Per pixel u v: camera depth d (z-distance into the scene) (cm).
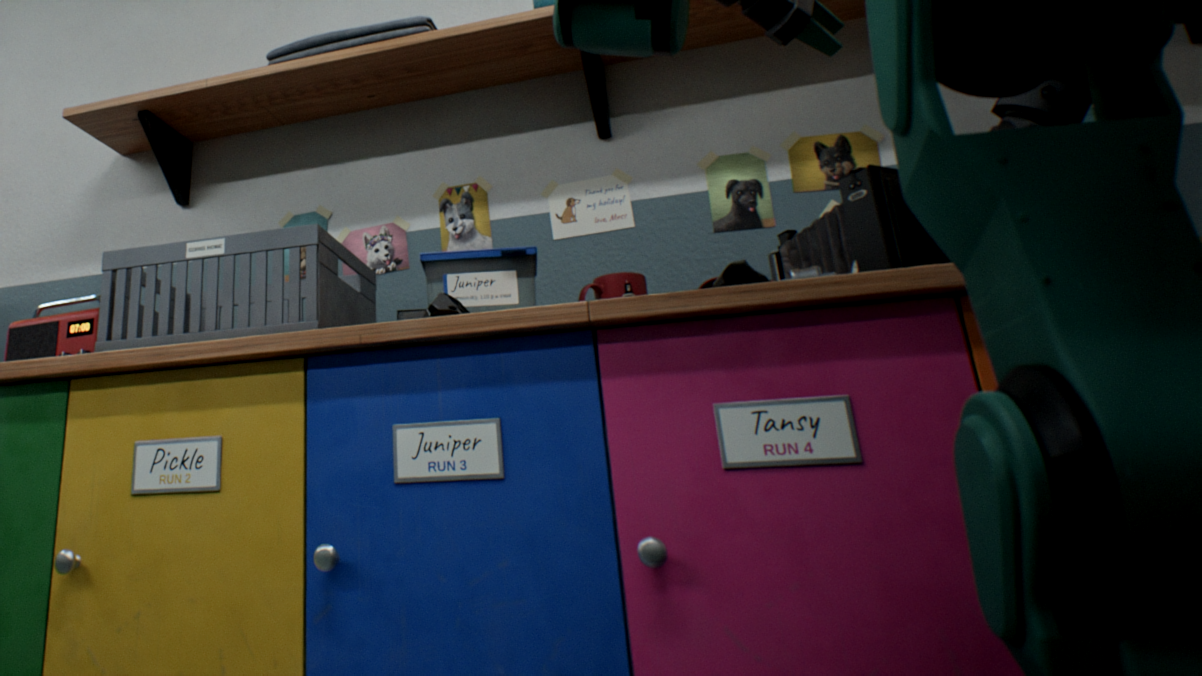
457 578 123.9
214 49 231.0
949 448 108.9
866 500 110.2
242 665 130.4
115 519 145.2
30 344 192.8
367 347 139.0
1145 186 65.7
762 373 118.8
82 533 146.5
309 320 150.9
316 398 139.8
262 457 139.8
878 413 112.7
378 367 137.9
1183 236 63.6
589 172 185.2
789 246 142.1
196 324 157.6
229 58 228.3
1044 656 59.4
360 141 206.8
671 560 115.5
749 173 173.7
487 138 195.8
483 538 124.4
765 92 177.8
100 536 145.2
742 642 109.9
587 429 124.2
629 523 118.6
